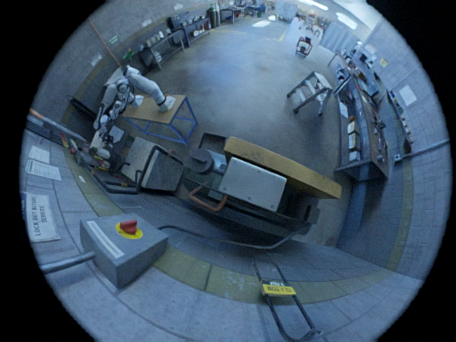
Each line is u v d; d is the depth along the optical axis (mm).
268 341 105
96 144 900
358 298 191
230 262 551
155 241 315
